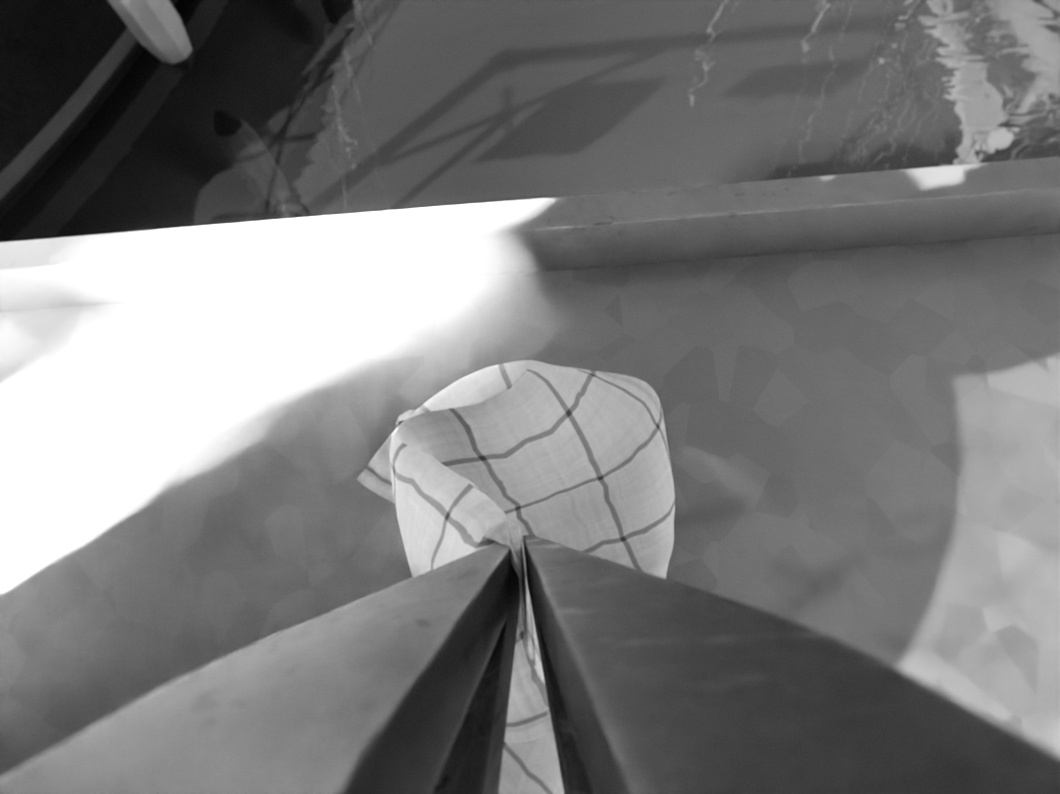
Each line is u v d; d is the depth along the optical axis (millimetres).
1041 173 180
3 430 205
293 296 217
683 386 192
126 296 217
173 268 200
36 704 171
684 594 51
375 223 192
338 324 211
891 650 159
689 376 193
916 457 178
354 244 190
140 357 212
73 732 167
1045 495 171
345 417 197
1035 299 194
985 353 188
